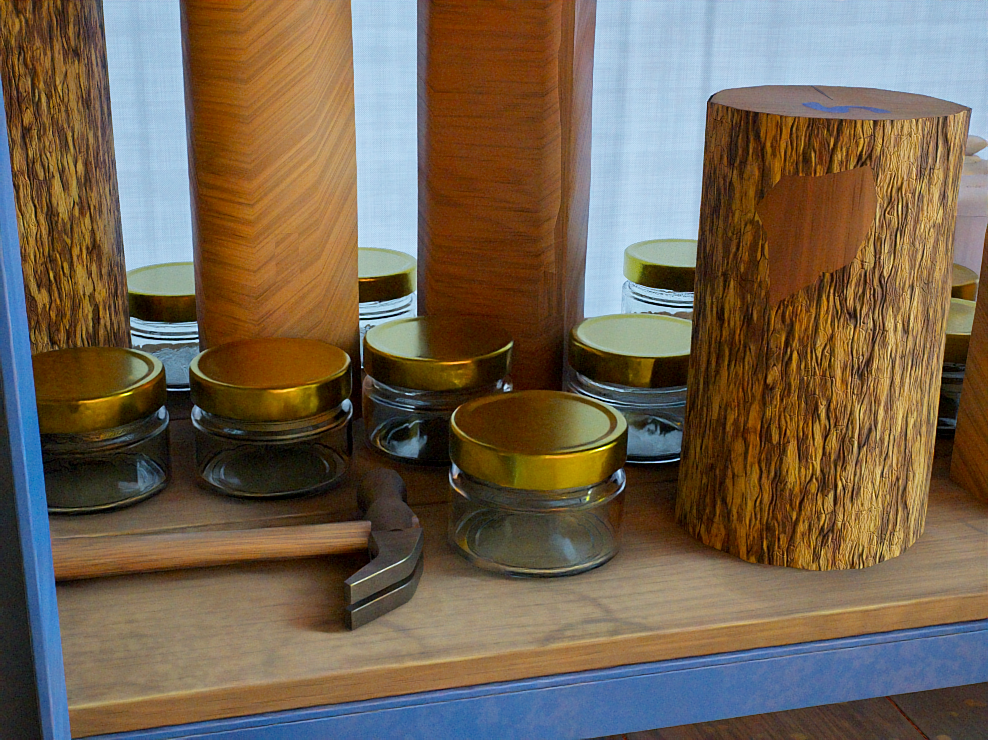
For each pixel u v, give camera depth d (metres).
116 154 0.960
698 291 0.661
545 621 0.604
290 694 0.559
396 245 1.033
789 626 0.614
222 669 0.562
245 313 0.772
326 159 0.759
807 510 0.647
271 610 0.609
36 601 0.343
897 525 0.664
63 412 0.670
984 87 1.117
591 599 0.624
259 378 0.706
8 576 0.377
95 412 0.674
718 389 0.653
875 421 0.633
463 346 0.763
